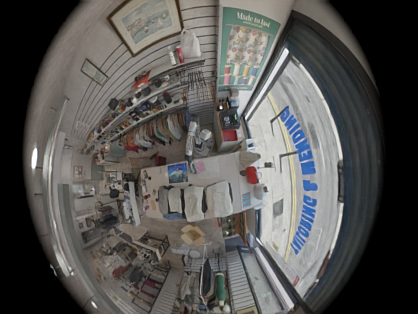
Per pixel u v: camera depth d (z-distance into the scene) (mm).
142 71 645
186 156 1131
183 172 1574
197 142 1641
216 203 1289
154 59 604
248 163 1282
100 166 2522
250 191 1432
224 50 598
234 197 1419
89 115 626
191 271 1354
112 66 368
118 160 2759
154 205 1507
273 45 391
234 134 1429
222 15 239
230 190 1385
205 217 1401
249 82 1053
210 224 2091
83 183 1533
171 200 1316
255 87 1146
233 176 1485
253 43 457
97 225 1534
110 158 2241
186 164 1595
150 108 1311
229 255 1762
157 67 694
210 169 1541
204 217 1397
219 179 1499
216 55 712
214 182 1499
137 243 1368
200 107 1795
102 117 913
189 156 1119
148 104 1238
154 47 469
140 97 945
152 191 1564
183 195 1373
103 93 559
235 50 585
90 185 2507
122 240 2056
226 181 1426
